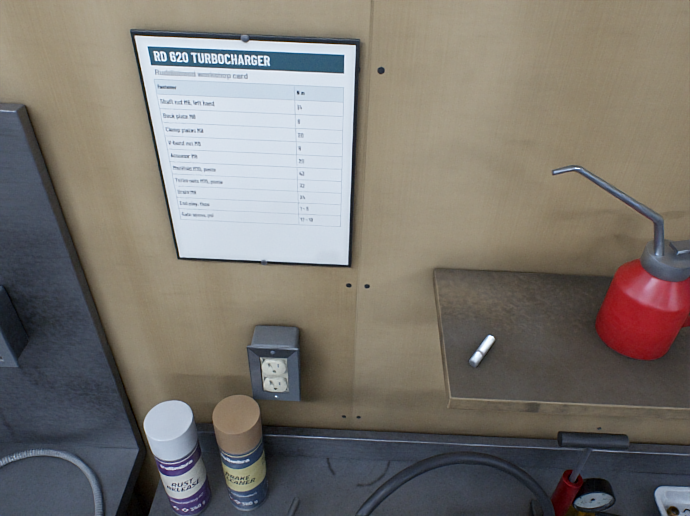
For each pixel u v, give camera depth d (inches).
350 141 23.87
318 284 29.50
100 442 37.90
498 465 19.89
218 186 25.49
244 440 30.52
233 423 30.43
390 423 36.97
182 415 30.71
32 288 29.13
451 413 36.08
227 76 22.26
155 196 26.37
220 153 24.43
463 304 26.36
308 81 22.28
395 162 24.84
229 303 30.58
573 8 20.60
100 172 25.64
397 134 23.99
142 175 25.67
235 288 29.87
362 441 36.82
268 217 26.47
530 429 36.89
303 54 21.62
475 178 25.21
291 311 30.80
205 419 37.35
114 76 22.78
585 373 23.40
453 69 22.16
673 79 22.12
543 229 26.84
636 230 26.70
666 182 25.02
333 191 25.46
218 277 29.42
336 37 21.53
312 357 33.12
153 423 30.26
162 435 29.72
